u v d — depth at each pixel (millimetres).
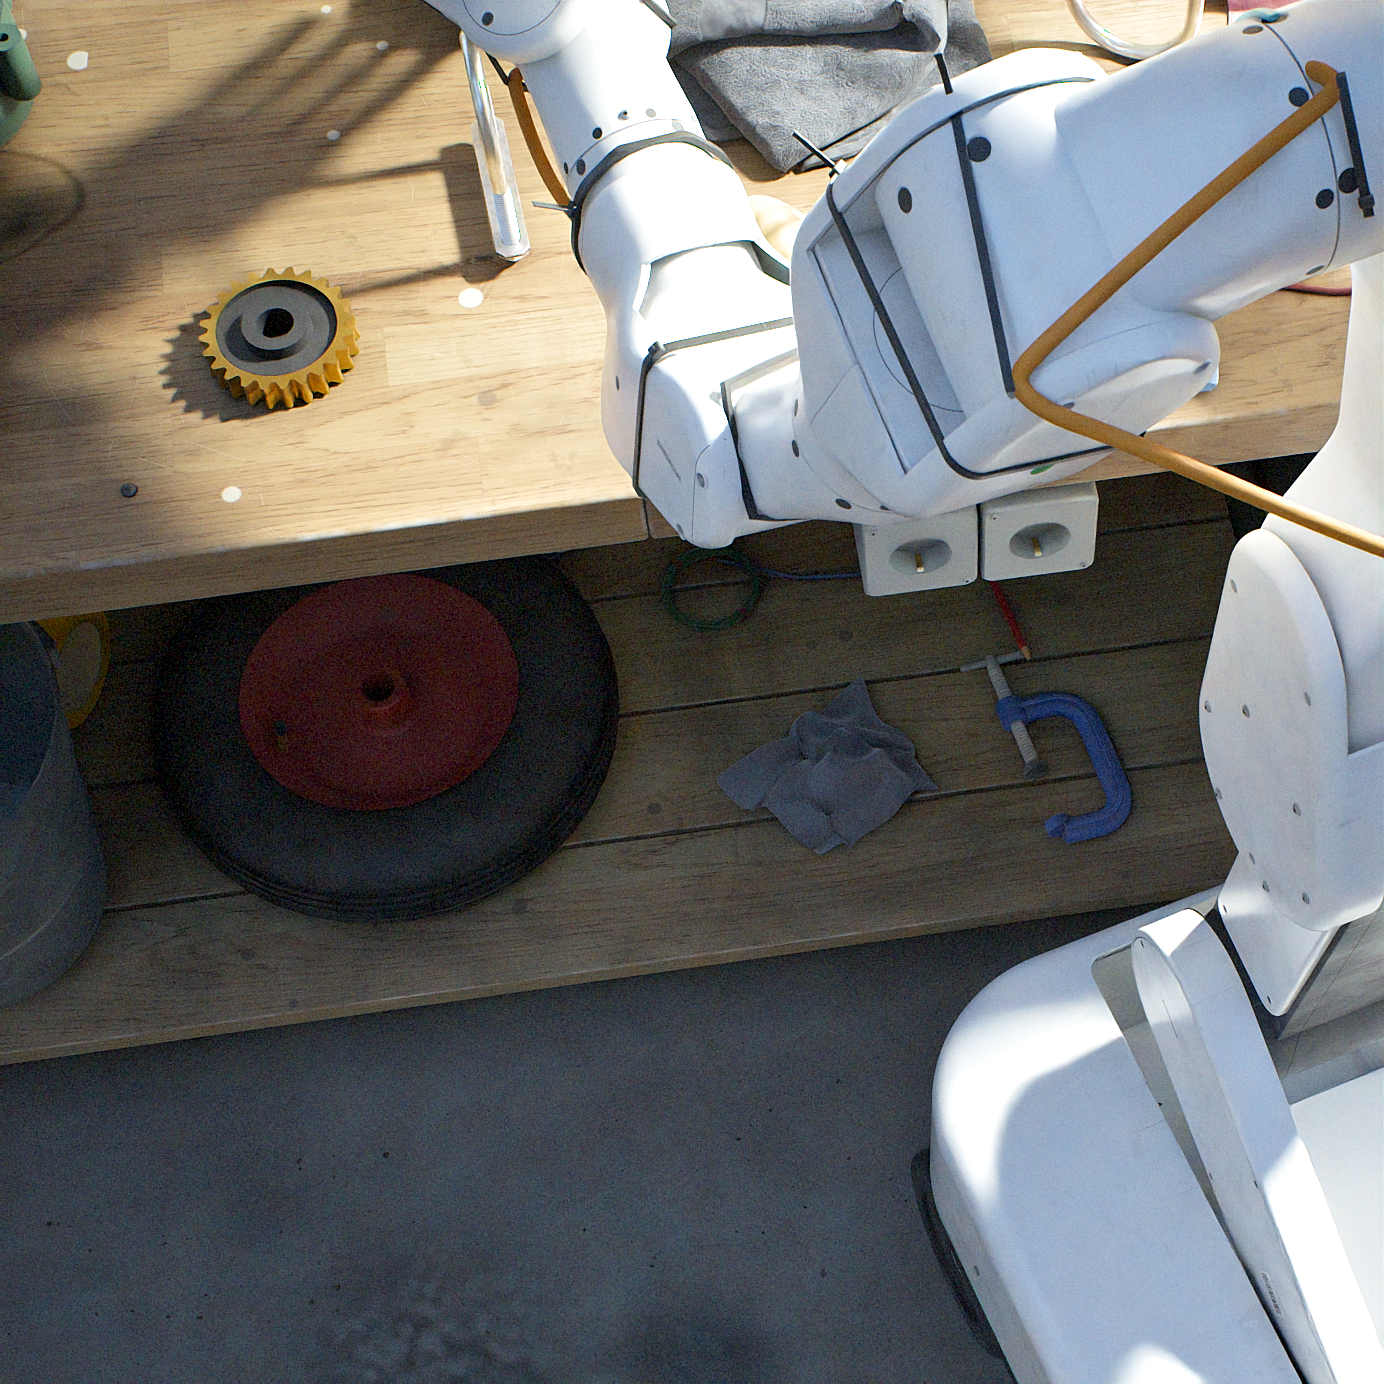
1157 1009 1895
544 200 1687
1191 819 2309
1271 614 1335
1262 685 1387
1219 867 2290
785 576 2411
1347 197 1044
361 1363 2289
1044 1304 1911
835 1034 2415
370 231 1677
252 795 2226
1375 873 1420
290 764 2266
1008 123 1055
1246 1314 1907
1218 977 1812
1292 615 1308
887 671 2372
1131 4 1753
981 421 1075
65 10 1755
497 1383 2281
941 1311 2306
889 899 2278
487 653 2308
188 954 2259
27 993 2230
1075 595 2405
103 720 2355
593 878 2288
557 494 1594
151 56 1738
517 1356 2291
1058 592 2406
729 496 1291
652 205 1361
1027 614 2396
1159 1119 1969
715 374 1295
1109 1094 1978
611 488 1596
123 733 2349
